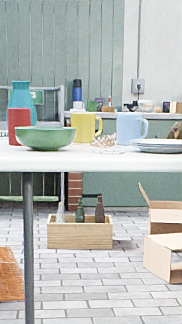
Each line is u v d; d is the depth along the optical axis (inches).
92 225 135.38
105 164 54.20
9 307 97.19
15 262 123.49
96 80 194.71
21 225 161.76
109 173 181.26
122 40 192.32
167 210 133.25
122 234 152.86
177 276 115.78
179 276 115.81
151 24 191.80
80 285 109.54
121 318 92.93
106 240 136.43
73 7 187.86
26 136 58.66
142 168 54.74
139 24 190.74
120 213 182.33
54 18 188.22
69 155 56.03
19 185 201.09
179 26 193.00
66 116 174.00
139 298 102.76
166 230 134.96
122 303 100.10
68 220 145.64
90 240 136.32
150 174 182.87
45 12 187.27
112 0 188.84
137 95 197.32
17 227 159.44
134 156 56.18
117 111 194.43
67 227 135.34
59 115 194.74
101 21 190.20
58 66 192.26
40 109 195.21
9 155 54.92
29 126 63.56
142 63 194.74
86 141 71.48
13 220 168.65
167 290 107.56
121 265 123.58
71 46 190.94
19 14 186.52
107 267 121.70
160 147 59.37
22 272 117.02
